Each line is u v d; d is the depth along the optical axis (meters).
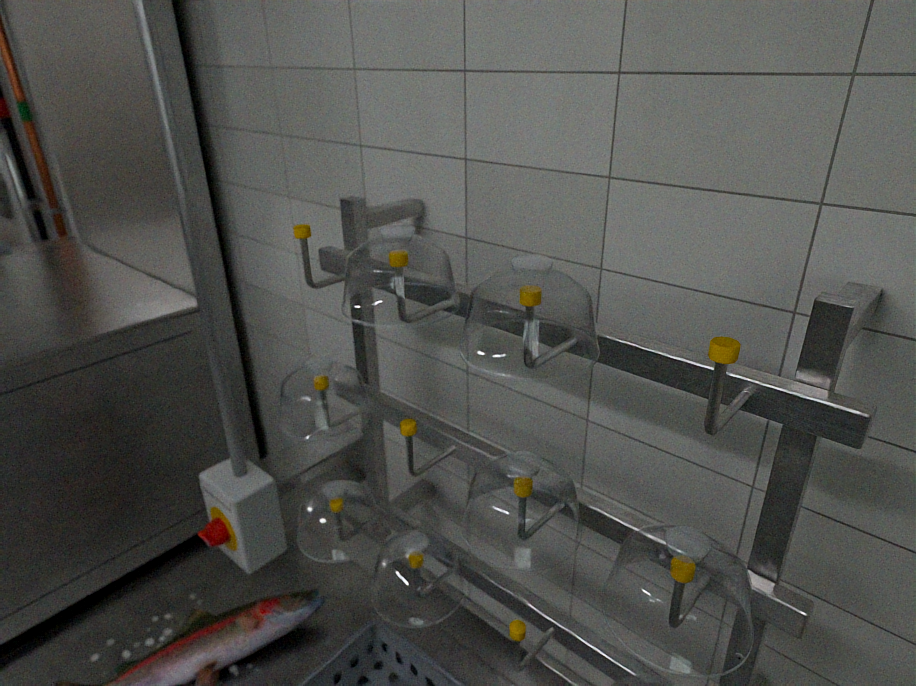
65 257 1.491
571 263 0.714
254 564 0.992
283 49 0.931
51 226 1.998
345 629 1.152
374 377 0.862
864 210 0.508
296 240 1.082
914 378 0.524
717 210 0.585
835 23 0.480
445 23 0.720
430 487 1.039
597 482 0.801
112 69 1.156
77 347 1.064
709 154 0.573
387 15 0.775
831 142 0.507
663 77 0.578
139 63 1.079
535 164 0.702
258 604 1.125
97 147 1.328
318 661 1.094
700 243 0.606
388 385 1.042
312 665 1.087
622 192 0.643
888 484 0.566
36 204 1.957
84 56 1.217
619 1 0.582
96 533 1.180
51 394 1.052
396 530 0.900
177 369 1.208
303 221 1.048
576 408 0.782
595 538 0.837
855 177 0.504
